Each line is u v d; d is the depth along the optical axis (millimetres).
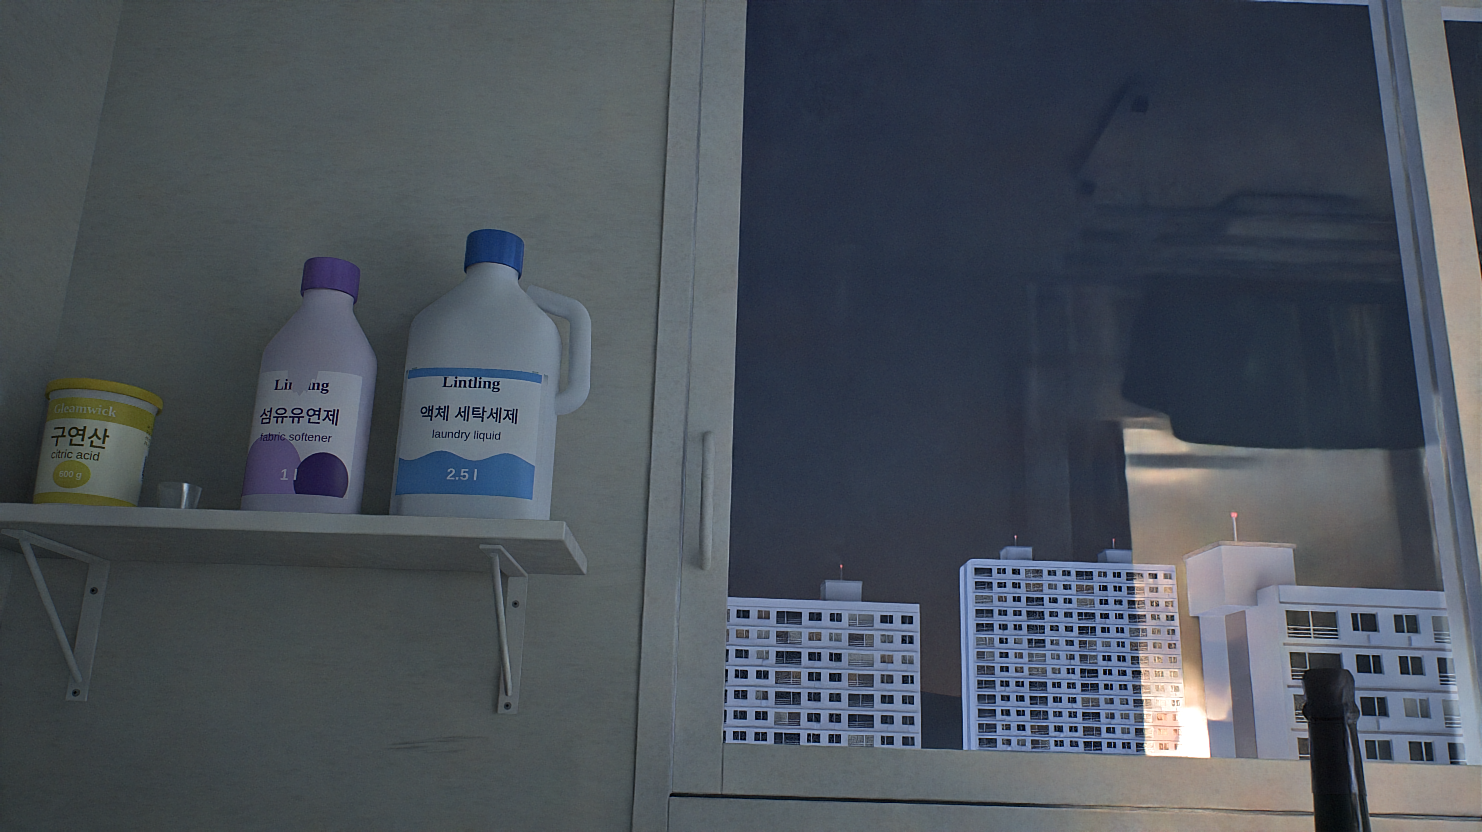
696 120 1431
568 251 1386
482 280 1234
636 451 1324
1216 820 1228
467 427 1170
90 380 1175
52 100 1320
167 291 1363
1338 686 858
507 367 1190
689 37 1462
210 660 1253
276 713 1240
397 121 1427
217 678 1248
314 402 1178
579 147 1423
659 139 1428
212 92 1432
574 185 1409
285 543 1149
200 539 1141
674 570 1285
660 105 1440
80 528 1105
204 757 1227
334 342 1196
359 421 1193
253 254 1377
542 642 1265
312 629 1264
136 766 1223
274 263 1375
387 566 1262
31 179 1285
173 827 1208
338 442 1173
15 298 1264
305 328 1202
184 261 1373
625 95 1443
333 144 1417
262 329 1353
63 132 1343
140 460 1205
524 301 1226
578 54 1456
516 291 1235
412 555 1193
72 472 1156
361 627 1266
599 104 1439
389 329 1356
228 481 1305
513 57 1453
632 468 1318
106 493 1166
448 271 1376
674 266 1380
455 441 1166
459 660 1258
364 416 1201
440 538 1102
